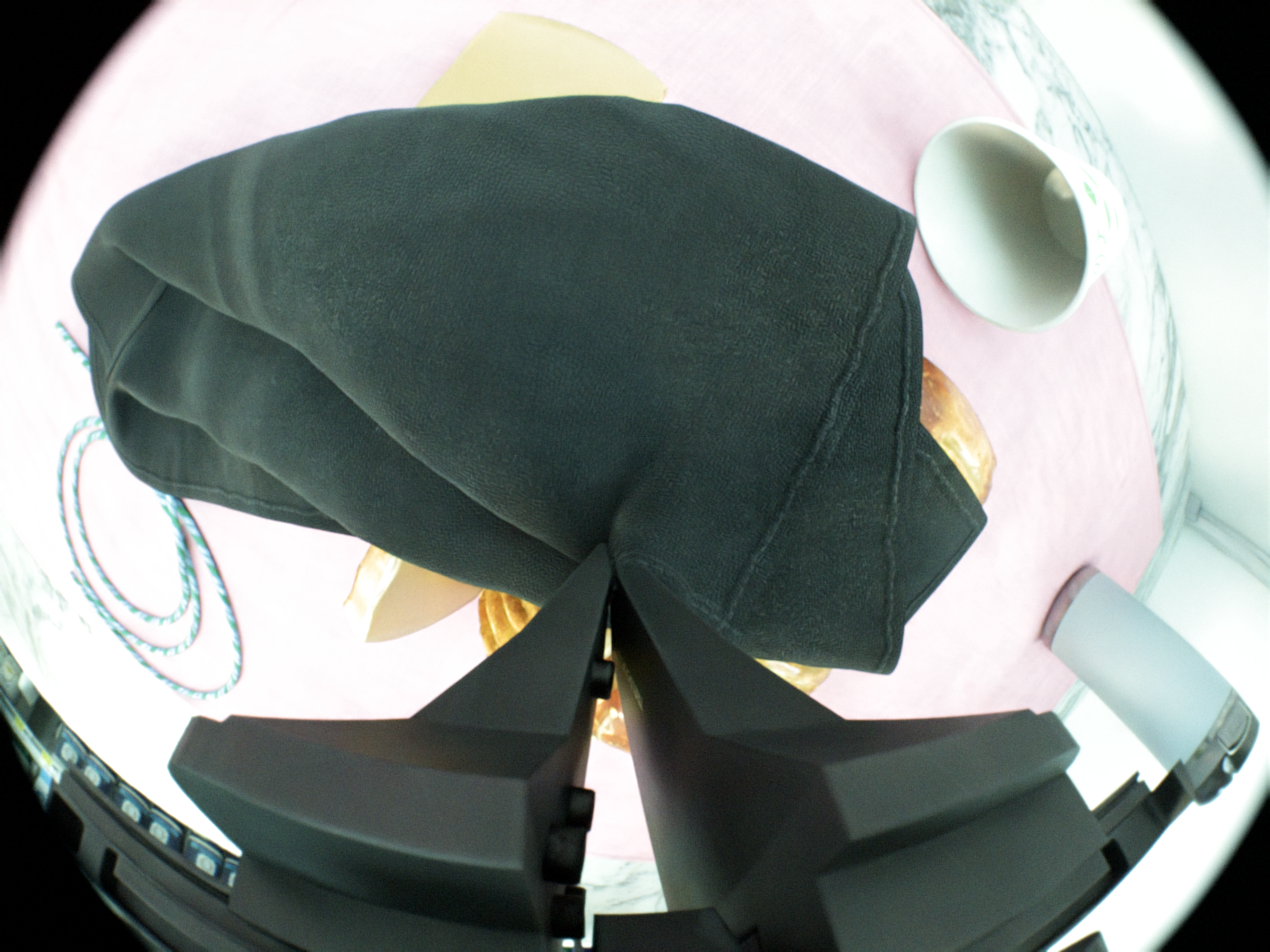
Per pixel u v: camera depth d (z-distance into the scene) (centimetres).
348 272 7.7
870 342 10.0
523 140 7.6
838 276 9.5
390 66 9.9
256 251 7.8
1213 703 11.1
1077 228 14.9
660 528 9.5
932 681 27.3
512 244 8.1
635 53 11.6
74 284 6.8
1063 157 9.3
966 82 13.3
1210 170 7.4
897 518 11.4
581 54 9.5
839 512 11.3
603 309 8.9
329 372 8.7
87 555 11.8
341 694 18.0
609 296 8.9
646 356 9.5
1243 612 23.3
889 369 10.4
